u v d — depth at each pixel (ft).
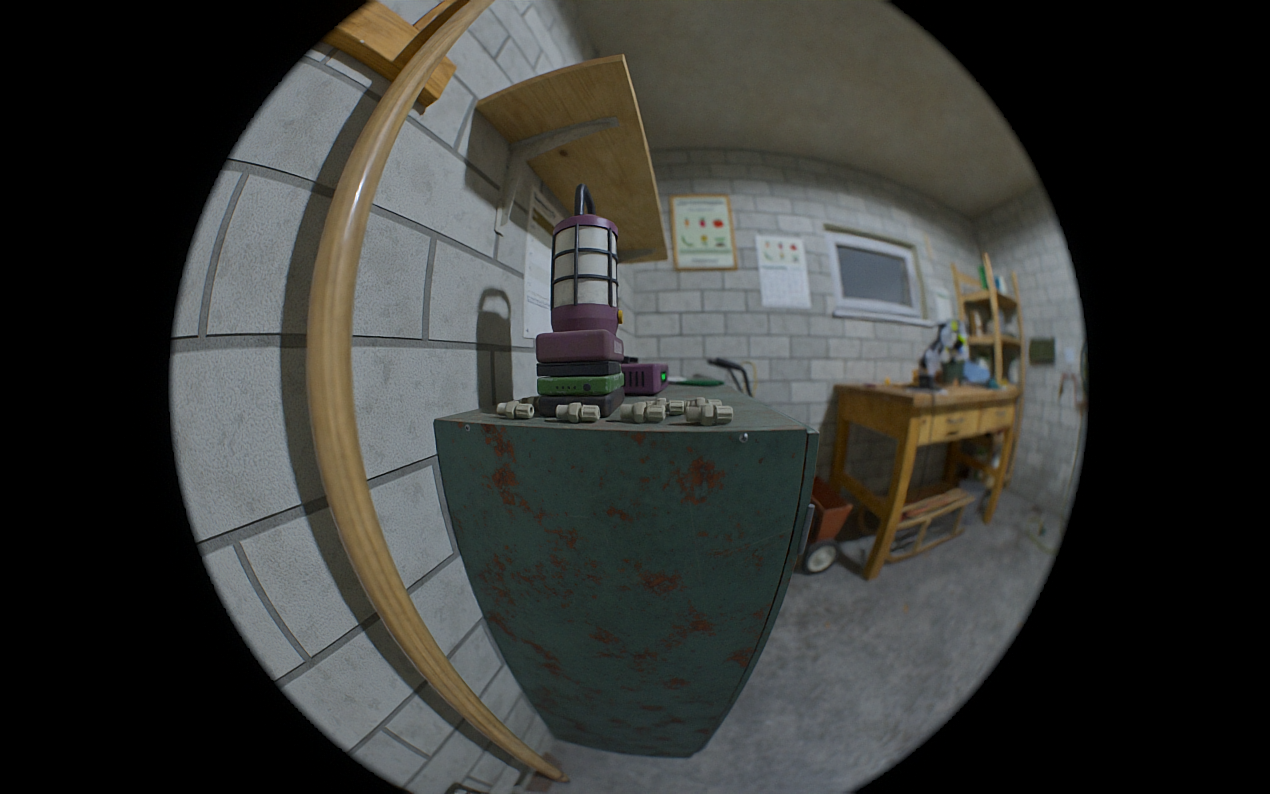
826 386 4.596
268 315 0.247
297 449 0.343
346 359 0.288
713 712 0.764
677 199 4.824
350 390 0.300
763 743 0.831
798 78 2.119
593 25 1.621
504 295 1.311
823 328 4.530
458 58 0.509
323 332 0.242
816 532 3.394
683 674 0.768
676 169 4.797
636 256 2.945
